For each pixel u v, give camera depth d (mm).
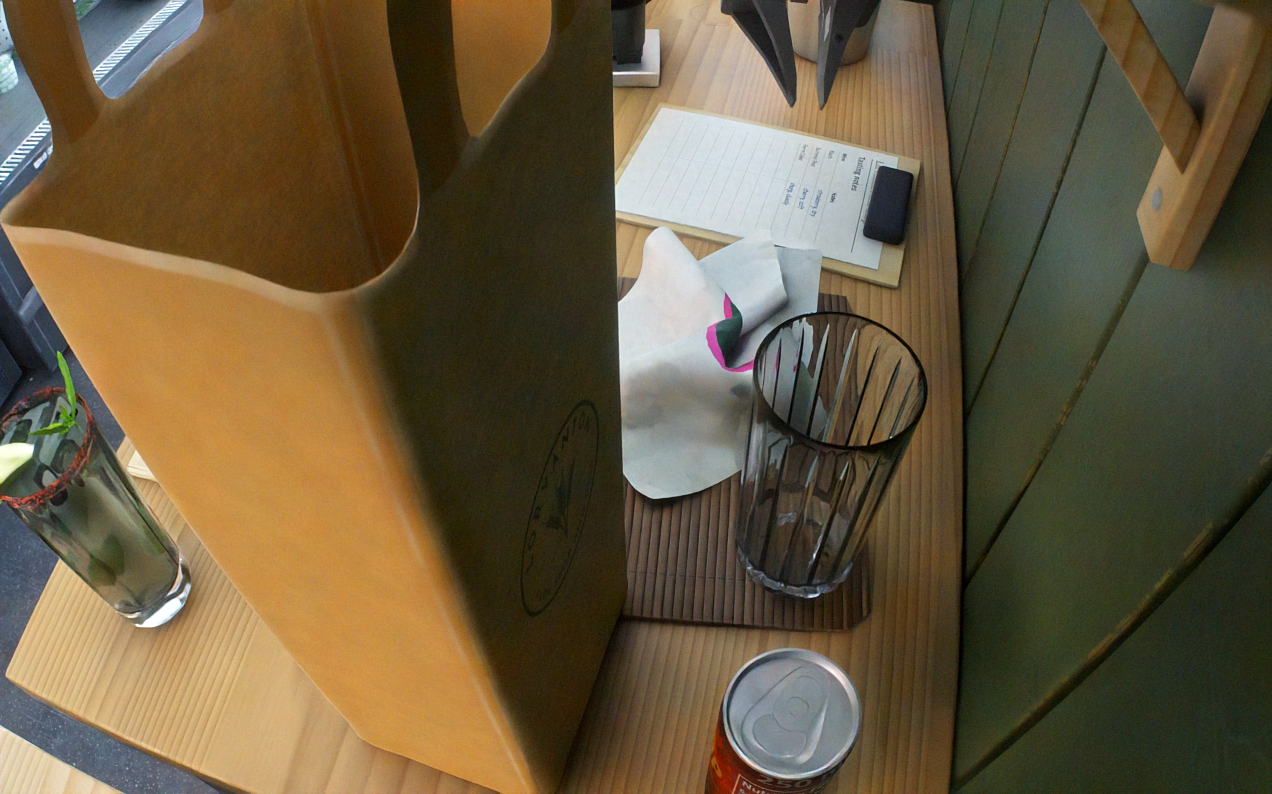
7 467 334
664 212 669
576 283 259
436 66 144
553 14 188
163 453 215
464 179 168
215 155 233
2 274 1467
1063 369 375
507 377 220
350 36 259
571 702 401
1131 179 311
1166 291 269
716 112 766
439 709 317
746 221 664
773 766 307
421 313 161
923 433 549
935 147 745
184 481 225
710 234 655
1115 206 327
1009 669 372
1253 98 194
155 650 443
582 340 281
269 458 195
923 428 551
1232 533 201
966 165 670
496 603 247
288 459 192
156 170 209
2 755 388
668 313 557
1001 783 341
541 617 310
